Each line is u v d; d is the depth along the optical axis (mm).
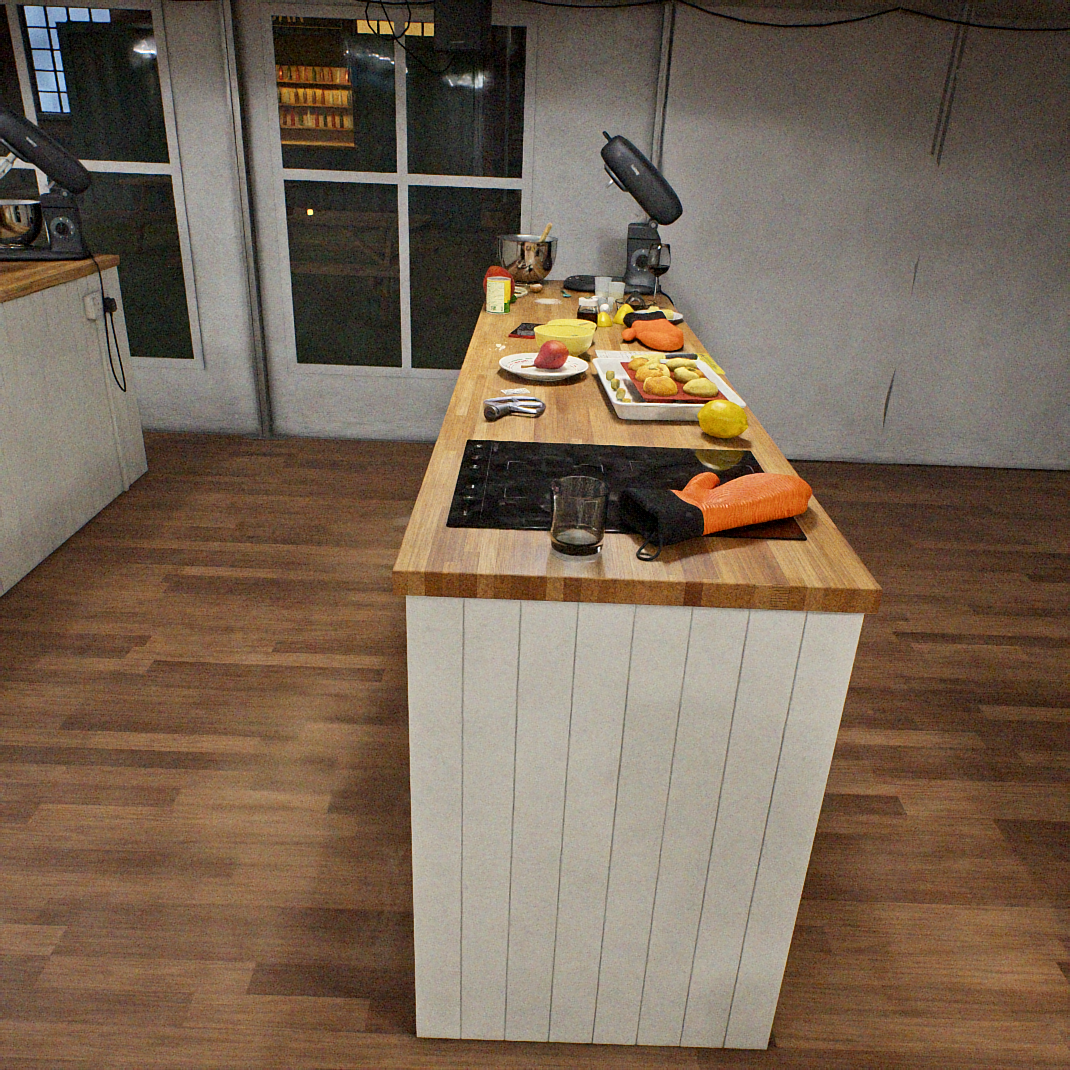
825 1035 1558
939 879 1899
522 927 1409
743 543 1246
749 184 3828
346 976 1628
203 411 4337
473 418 1730
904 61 3617
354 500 3673
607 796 1296
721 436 1655
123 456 3613
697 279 3987
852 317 4052
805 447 4319
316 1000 1581
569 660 1199
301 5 3607
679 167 3795
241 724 2290
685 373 1877
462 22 3318
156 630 2690
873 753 2283
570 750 1262
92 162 3863
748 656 1194
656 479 1452
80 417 3288
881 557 3366
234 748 2202
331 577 3046
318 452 4186
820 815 2065
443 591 1143
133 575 3004
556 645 1189
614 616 1170
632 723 1241
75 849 1882
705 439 1667
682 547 1226
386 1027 1539
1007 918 1810
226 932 1705
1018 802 2133
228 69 3658
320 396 4300
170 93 3747
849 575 1167
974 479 4198
